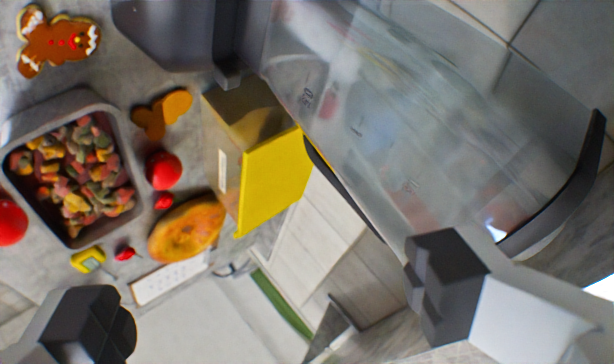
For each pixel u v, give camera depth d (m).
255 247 1.300
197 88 0.499
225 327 2.047
